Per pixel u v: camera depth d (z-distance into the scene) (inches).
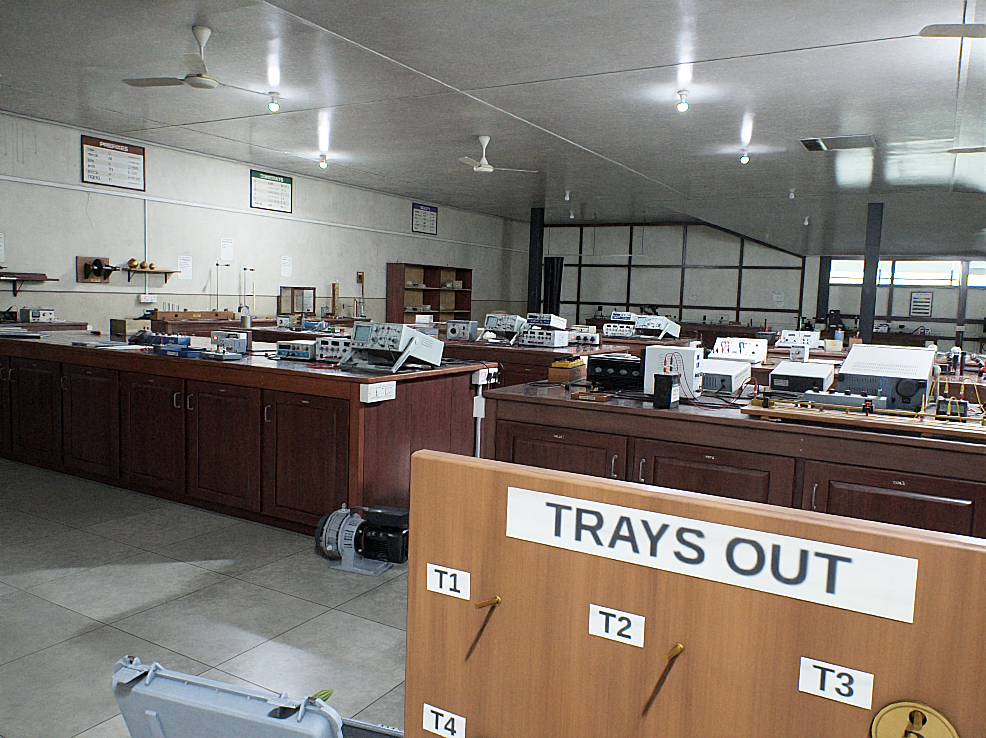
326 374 150.53
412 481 17.93
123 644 108.80
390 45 205.99
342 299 484.62
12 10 189.23
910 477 99.98
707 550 14.48
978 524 96.47
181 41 208.83
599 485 15.60
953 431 99.06
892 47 193.66
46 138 318.66
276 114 292.37
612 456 120.87
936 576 12.60
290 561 144.07
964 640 12.45
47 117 313.30
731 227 544.30
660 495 14.97
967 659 12.45
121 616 117.87
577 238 684.24
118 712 91.60
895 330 561.29
